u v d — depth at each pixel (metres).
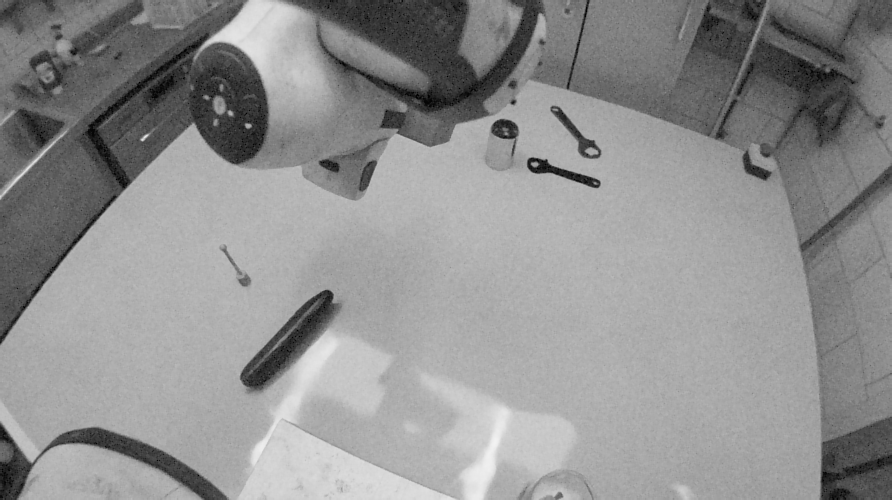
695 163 0.883
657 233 0.748
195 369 0.569
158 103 1.212
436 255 0.710
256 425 0.525
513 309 0.649
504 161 0.817
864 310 0.691
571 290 0.670
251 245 0.717
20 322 0.586
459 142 0.893
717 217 0.778
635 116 0.986
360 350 0.603
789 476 0.452
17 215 0.810
